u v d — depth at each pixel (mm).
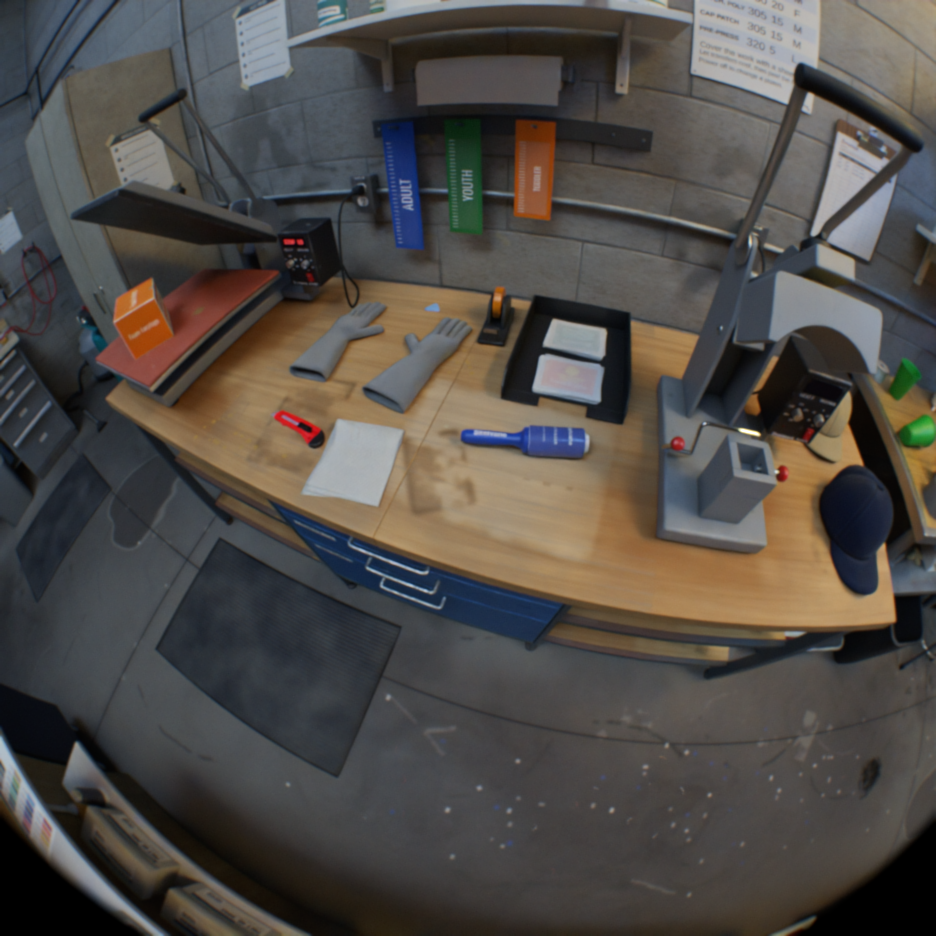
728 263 531
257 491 657
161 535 1343
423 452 693
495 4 397
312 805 652
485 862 531
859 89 333
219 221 732
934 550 498
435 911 365
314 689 962
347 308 1068
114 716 677
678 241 806
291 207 1095
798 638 568
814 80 177
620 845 522
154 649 958
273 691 936
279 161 980
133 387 822
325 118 848
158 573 1206
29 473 1493
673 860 419
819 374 468
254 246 1024
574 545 552
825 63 346
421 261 1103
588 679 990
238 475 655
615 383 796
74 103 477
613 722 868
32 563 1041
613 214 825
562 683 990
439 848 574
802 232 642
